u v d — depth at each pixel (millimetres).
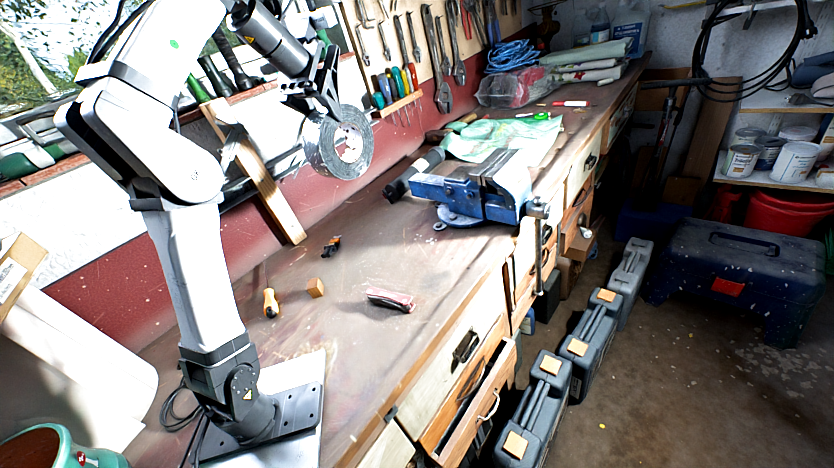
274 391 494
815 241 1057
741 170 1301
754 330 1178
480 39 1340
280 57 454
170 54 316
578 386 1058
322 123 545
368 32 915
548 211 630
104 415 475
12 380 390
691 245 1178
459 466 895
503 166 608
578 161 974
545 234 895
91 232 588
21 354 393
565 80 1366
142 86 289
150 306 672
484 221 710
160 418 511
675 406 1056
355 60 929
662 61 1463
